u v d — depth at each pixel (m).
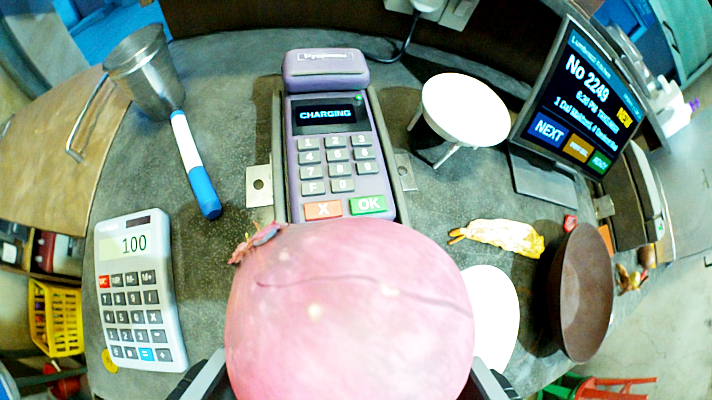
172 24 0.224
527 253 0.220
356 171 0.174
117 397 0.104
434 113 0.178
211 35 0.259
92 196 0.162
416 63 0.291
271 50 0.259
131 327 0.127
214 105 0.220
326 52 0.181
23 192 0.118
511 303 0.138
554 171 0.272
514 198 0.245
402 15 0.270
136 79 0.135
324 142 0.175
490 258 0.215
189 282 0.165
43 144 0.151
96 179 0.168
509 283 0.142
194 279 0.167
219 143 0.207
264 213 0.194
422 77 0.282
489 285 0.140
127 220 0.149
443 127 0.175
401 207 0.182
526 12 0.212
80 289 0.574
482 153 0.256
